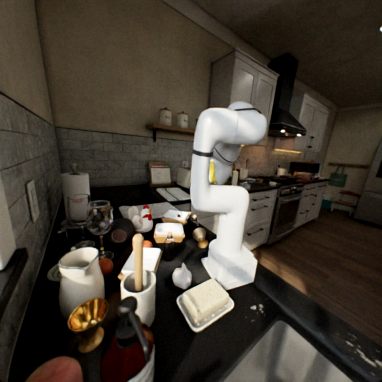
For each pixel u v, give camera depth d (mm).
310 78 2700
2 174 323
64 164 1257
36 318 355
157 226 691
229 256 479
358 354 330
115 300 402
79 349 305
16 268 283
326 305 1475
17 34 572
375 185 3274
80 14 1135
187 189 1554
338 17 1544
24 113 505
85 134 1288
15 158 394
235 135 380
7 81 430
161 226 714
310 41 1866
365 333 1271
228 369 300
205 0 1452
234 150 517
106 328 341
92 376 273
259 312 396
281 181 2194
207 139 371
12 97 450
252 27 1709
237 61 1564
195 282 472
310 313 405
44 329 335
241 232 474
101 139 1358
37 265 481
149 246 580
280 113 2140
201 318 352
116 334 215
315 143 3096
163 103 1593
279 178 2372
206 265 538
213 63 1777
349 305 1498
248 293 447
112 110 1362
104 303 332
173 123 1701
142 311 324
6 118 371
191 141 1870
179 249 623
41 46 1067
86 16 1154
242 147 2405
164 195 1287
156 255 515
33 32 875
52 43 1091
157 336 332
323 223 3325
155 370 284
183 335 337
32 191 464
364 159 3886
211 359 303
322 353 350
